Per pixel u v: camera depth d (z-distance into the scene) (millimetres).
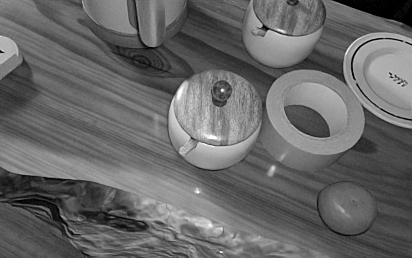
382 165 455
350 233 375
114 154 427
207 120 359
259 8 446
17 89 457
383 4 860
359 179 443
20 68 472
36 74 470
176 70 495
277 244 397
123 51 502
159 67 495
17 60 464
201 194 414
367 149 464
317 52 535
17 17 512
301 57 473
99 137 436
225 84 346
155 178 418
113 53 498
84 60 488
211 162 379
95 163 420
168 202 406
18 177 405
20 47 488
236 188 422
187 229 398
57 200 406
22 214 1124
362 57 521
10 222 1109
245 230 400
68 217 399
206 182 422
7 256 1063
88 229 401
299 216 413
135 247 404
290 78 444
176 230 400
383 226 417
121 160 425
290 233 403
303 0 454
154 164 426
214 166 388
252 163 439
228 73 393
